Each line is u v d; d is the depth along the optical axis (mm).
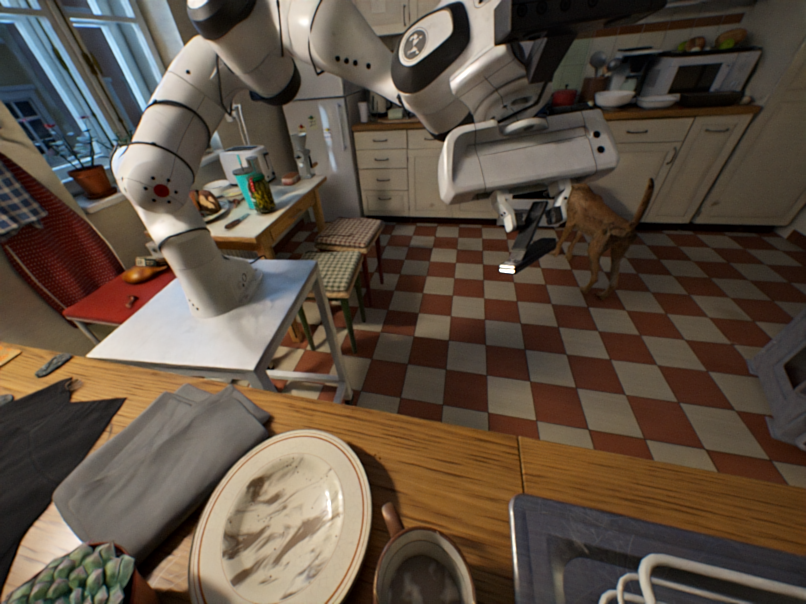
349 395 1362
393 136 2400
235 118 1997
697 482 347
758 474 1082
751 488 338
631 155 2116
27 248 1094
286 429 438
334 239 1716
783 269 1942
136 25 1566
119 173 526
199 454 398
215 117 606
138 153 526
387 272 2281
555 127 335
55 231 1169
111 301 1187
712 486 343
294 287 838
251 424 430
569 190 337
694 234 2352
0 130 1027
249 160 1575
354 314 1936
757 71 1878
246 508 347
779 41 1757
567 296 1907
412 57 364
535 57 277
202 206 1438
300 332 1771
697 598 280
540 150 333
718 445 1166
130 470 389
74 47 1311
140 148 531
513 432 1268
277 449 389
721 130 1897
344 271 1443
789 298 1740
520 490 355
